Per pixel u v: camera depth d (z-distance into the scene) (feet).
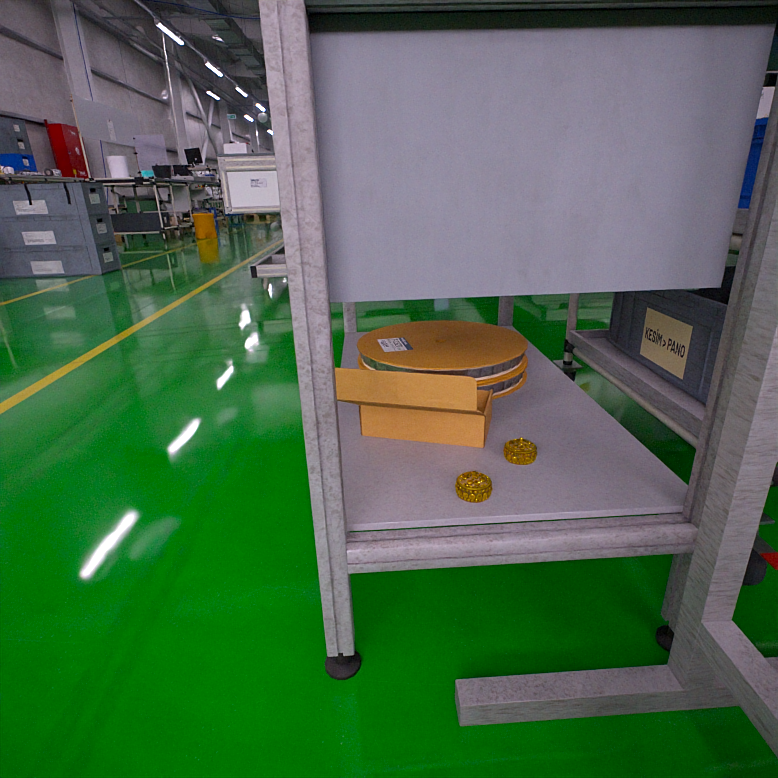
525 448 2.761
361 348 3.990
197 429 5.147
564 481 2.598
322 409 1.954
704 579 2.037
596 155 1.800
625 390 4.124
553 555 2.277
